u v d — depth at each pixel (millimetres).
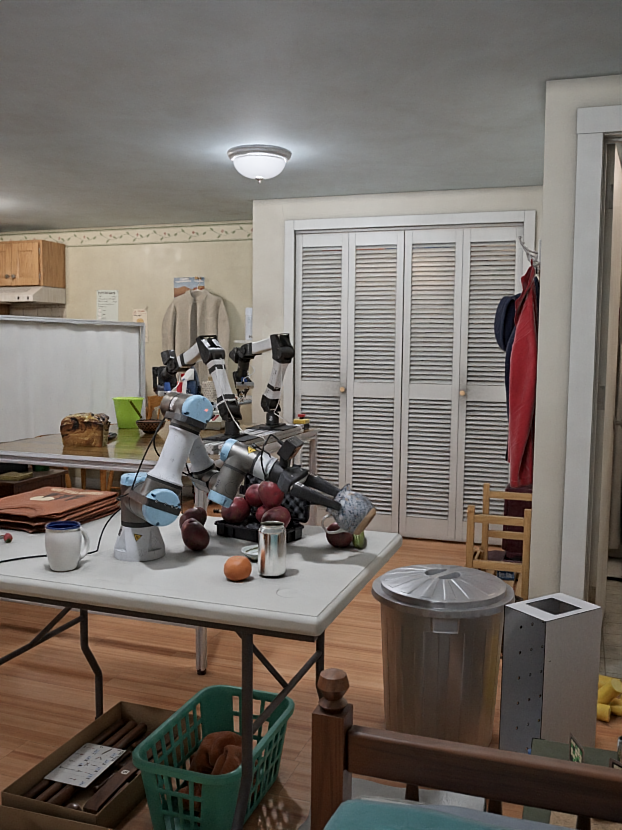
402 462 5148
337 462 5298
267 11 2272
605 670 3092
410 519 5163
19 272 6534
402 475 5155
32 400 3650
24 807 2038
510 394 3104
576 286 2849
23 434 3616
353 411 5242
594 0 2164
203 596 1671
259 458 1930
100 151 3975
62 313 6806
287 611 1583
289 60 2669
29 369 3628
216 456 3122
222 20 2338
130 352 4467
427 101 3104
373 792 1977
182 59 2667
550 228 2878
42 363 3736
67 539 1818
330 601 1648
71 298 6766
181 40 2497
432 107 3183
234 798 1965
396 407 5130
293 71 2778
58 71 2791
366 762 1386
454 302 4951
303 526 2172
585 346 2856
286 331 5297
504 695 2261
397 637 2424
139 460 3013
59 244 6668
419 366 5074
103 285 6650
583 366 2864
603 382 2980
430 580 2462
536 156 3981
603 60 2622
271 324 5344
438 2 2197
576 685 2188
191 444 1888
